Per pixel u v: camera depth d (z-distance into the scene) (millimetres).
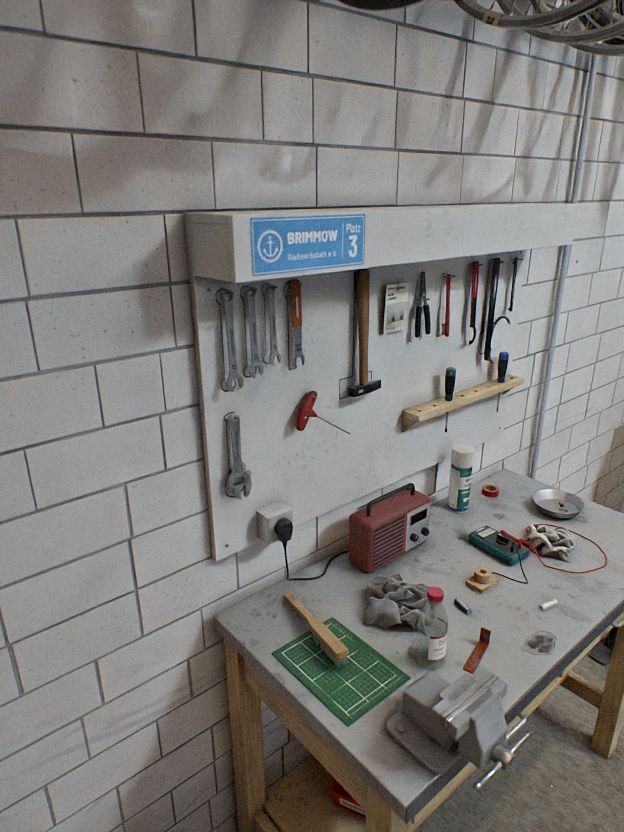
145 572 1230
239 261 977
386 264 1206
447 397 1664
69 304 979
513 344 1889
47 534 1066
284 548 1364
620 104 1948
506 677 1182
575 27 1670
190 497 1252
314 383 1364
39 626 1107
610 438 2718
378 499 1488
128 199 994
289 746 1742
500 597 1415
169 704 1380
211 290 1120
